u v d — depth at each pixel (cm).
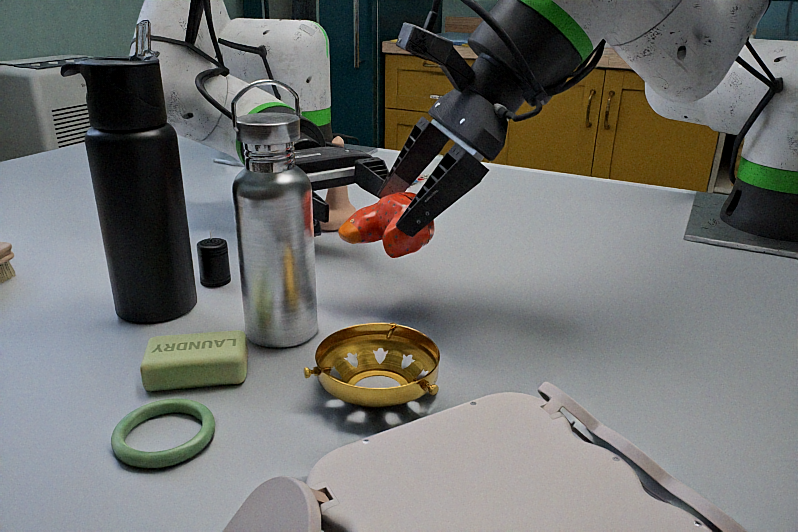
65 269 79.0
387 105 257.3
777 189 88.2
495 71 60.6
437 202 60.3
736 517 43.5
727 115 91.9
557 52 58.6
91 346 62.5
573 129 227.5
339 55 252.4
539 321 68.5
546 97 61.3
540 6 57.3
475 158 57.6
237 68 120.0
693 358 62.1
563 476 36.7
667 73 63.4
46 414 52.7
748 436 51.4
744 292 75.7
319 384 57.2
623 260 84.0
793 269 82.1
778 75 85.2
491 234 92.1
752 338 65.8
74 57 187.5
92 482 45.7
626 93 215.3
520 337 65.3
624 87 214.2
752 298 74.3
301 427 51.6
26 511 43.1
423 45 58.6
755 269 81.9
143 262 63.8
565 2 56.9
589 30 58.5
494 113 59.4
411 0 263.9
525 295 74.1
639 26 60.2
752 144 90.3
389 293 74.1
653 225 96.5
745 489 45.9
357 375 58.4
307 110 121.2
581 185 115.3
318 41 118.2
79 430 50.9
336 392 51.8
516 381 58.0
